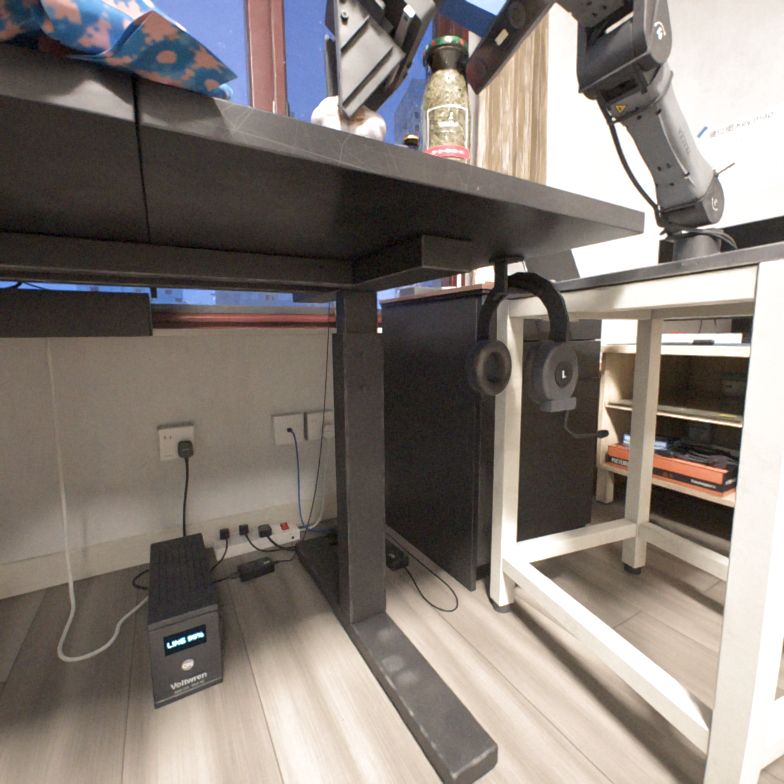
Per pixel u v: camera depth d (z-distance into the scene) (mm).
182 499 1097
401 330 1113
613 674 696
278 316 1245
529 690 666
